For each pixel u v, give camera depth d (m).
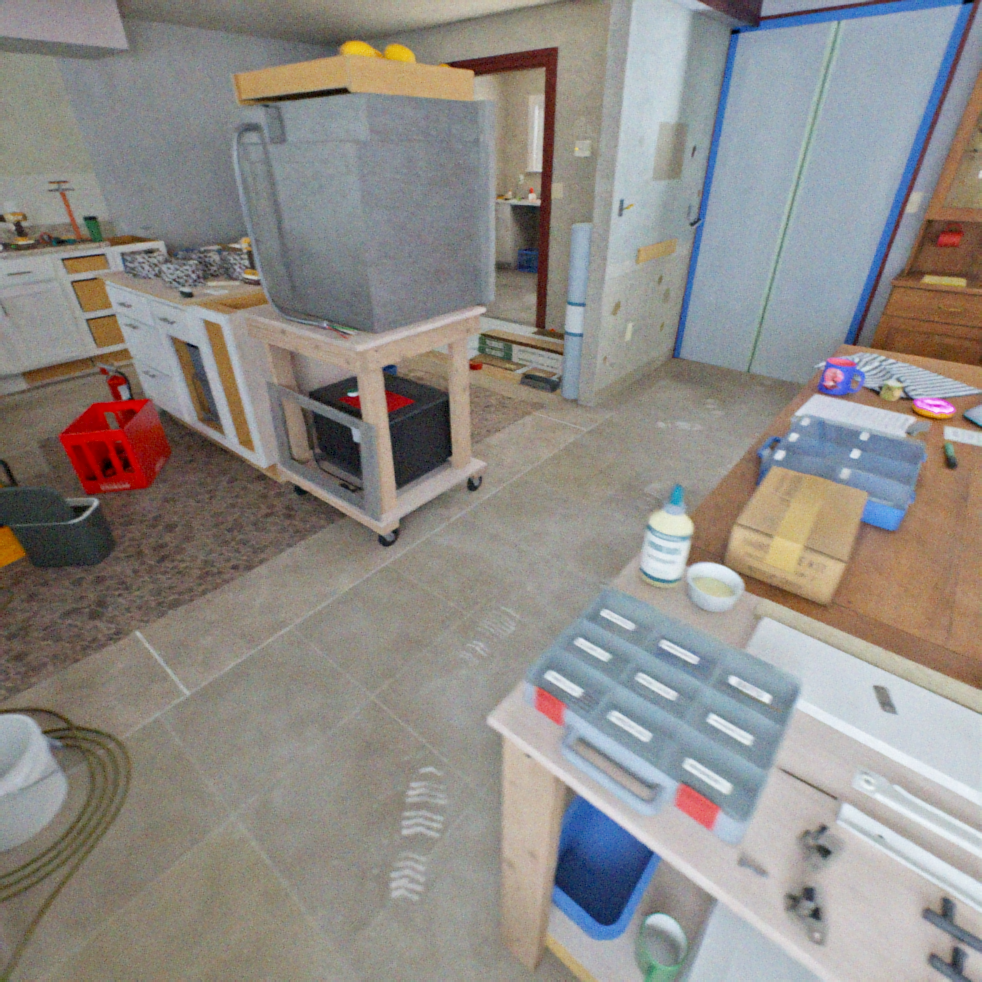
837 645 0.820
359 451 2.372
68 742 1.567
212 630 1.928
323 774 1.474
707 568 0.947
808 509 1.035
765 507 1.044
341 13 4.091
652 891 1.114
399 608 2.008
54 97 3.974
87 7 3.466
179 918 1.201
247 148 1.910
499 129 7.436
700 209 3.806
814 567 0.944
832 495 1.077
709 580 0.948
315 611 2.001
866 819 0.611
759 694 0.692
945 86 2.814
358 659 1.808
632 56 2.614
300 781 1.459
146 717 1.632
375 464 2.046
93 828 1.356
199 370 2.838
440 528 2.432
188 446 3.155
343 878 1.262
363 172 1.626
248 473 2.876
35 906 1.224
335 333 1.895
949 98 2.834
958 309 2.814
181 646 1.867
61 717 1.619
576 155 4.212
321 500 2.641
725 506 1.235
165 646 1.868
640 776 0.649
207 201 4.976
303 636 1.898
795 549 0.952
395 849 1.313
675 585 0.947
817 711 0.723
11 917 1.208
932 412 1.611
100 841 1.338
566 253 4.651
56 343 3.959
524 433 3.244
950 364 2.025
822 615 0.943
